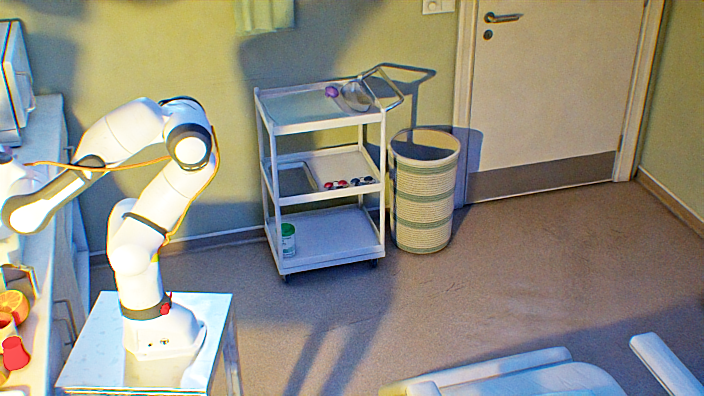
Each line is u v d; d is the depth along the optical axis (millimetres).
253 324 3523
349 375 3256
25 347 2082
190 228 3928
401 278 3794
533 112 4145
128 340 2162
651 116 4352
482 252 3968
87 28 3314
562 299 3657
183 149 1833
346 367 3295
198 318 2288
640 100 4280
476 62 3903
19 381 1979
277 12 3415
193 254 3965
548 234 4097
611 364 3302
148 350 2160
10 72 2849
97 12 3293
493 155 4212
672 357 2221
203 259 3930
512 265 3876
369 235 3867
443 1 3681
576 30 3969
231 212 3947
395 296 3681
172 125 1861
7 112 2917
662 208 4298
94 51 3369
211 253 3971
